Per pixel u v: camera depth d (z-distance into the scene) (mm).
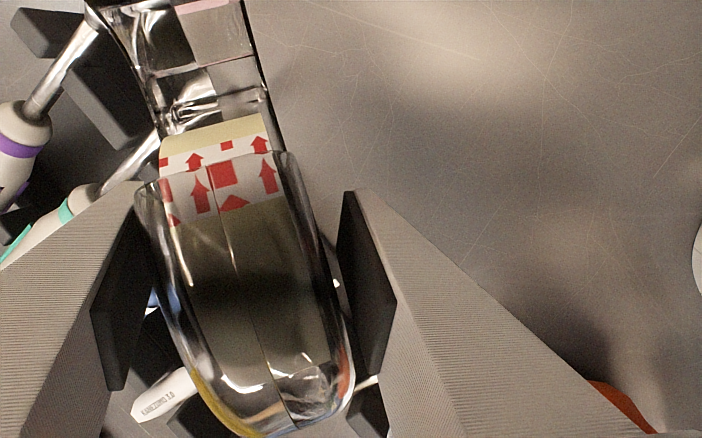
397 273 62
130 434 308
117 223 65
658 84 157
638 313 187
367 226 76
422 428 51
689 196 167
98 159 227
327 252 210
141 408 230
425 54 174
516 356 51
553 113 169
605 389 173
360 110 189
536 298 196
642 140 165
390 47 177
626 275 183
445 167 187
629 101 161
